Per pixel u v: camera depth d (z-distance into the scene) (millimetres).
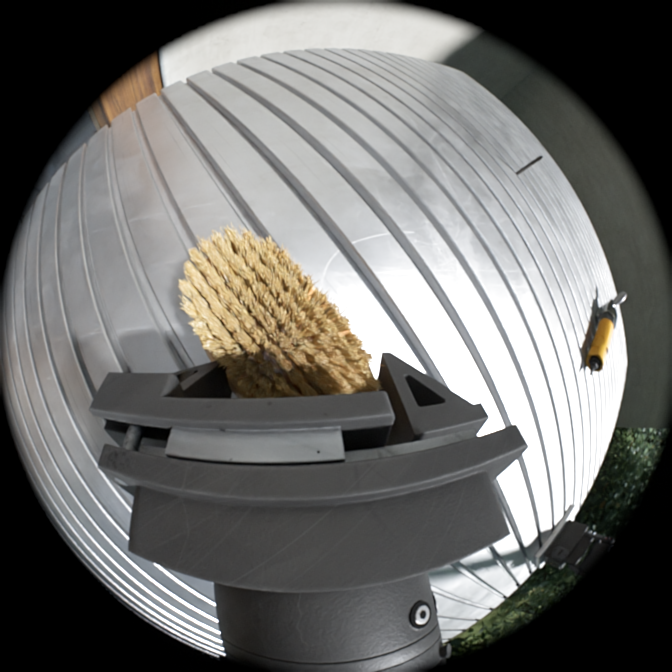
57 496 65
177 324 132
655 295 467
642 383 754
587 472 270
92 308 113
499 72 408
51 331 95
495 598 189
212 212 142
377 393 56
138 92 122
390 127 190
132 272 125
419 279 175
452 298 181
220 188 156
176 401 50
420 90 224
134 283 125
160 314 140
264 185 153
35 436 69
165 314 131
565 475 230
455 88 265
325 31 188
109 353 116
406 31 206
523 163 270
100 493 95
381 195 175
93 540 73
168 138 133
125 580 70
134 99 131
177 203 136
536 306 214
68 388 99
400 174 183
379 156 182
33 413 74
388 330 165
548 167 320
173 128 134
